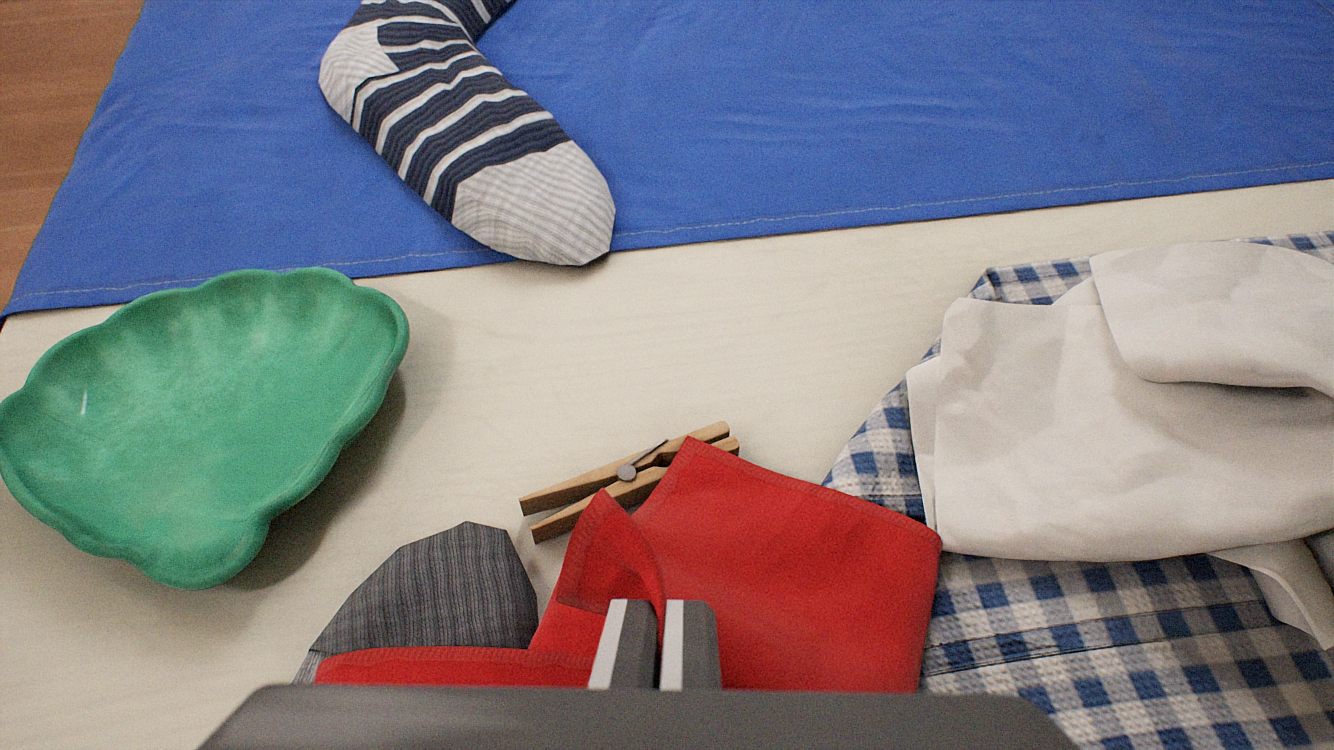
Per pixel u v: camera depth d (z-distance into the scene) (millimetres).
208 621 264
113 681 254
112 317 317
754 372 316
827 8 465
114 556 259
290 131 413
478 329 334
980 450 278
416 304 343
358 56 409
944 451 280
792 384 312
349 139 408
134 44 466
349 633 239
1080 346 283
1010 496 267
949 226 360
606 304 340
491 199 350
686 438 284
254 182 391
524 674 228
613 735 94
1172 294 270
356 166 395
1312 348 233
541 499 277
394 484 292
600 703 101
